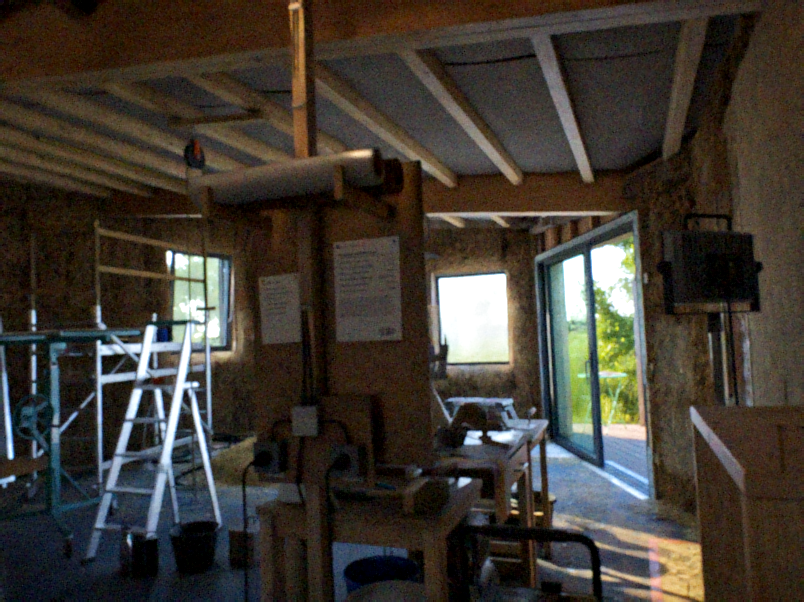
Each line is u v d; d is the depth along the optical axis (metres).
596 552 1.383
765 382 2.044
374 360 1.737
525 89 3.377
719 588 1.121
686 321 4.182
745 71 2.082
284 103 3.820
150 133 4.446
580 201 5.160
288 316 1.845
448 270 8.246
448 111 3.806
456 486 2.010
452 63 3.136
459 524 2.642
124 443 4.078
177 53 2.351
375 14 2.045
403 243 1.717
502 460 2.403
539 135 4.210
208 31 2.300
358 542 1.758
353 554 3.765
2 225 6.201
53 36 2.604
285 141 4.654
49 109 4.182
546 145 4.425
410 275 1.706
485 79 3.260
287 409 1.745
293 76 1.799
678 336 4.166
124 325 7.235
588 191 5.139
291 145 4.763
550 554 3.575
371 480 1.641
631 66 3.009
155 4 2.401
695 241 1.448
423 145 4.672
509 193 5.385
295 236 1.848
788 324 1.698
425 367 1.680
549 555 3.577
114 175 6.335
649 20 1.837
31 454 5.423
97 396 5.273
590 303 5.854
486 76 3.220
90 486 5.883
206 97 3.757
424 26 1.978
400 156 4.958
